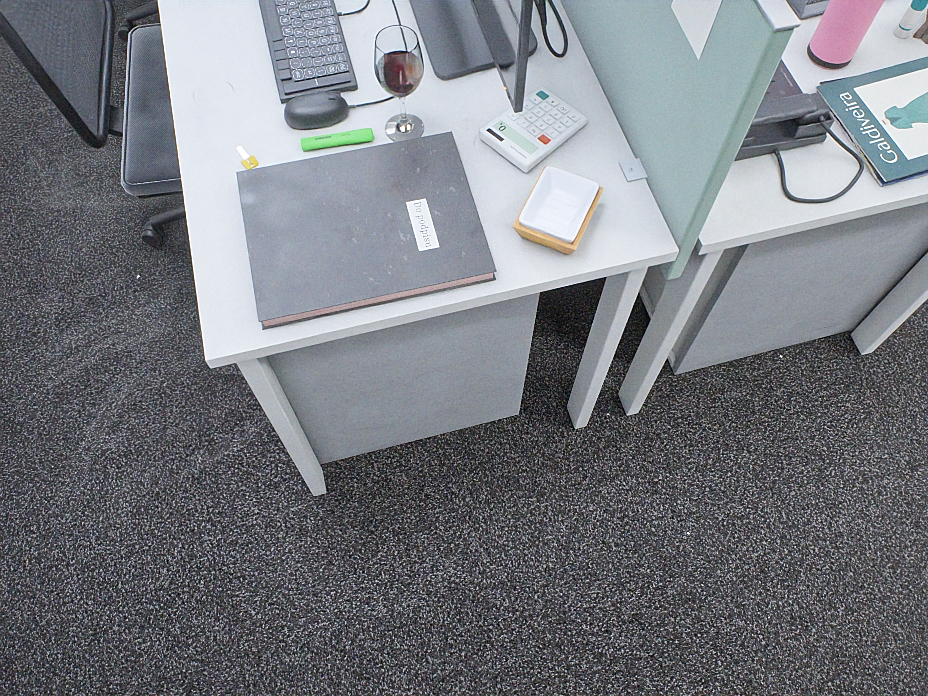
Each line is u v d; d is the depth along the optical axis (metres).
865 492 1.758
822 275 1.587
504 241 1.170
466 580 1.664
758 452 1.800
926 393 1.871
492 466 1.781
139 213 2.098
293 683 1.570
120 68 2.342
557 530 1.715
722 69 0.935
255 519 1.721
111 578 1.661
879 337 1.822
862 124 1.260
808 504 1.745
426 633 1.615
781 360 1.909
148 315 1.955
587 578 1.668
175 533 1.706
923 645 1.610
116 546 1.692
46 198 2.119
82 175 2.156
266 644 1.603
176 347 1.914
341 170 1.197
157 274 2.010
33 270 2.013
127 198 2.121
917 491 1.760
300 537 1.704
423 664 1.588
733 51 0.902
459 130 1.269
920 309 1.978
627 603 1.645
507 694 1.563
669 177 1.149
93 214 2.096
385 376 1.455
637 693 1.565
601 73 1.312
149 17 2.444
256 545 1.695
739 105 0.918
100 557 1.681
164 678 1.572
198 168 1.229
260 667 1.583
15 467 1.772
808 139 1.241
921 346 1.929
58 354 1.903
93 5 1.615
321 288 1.101
